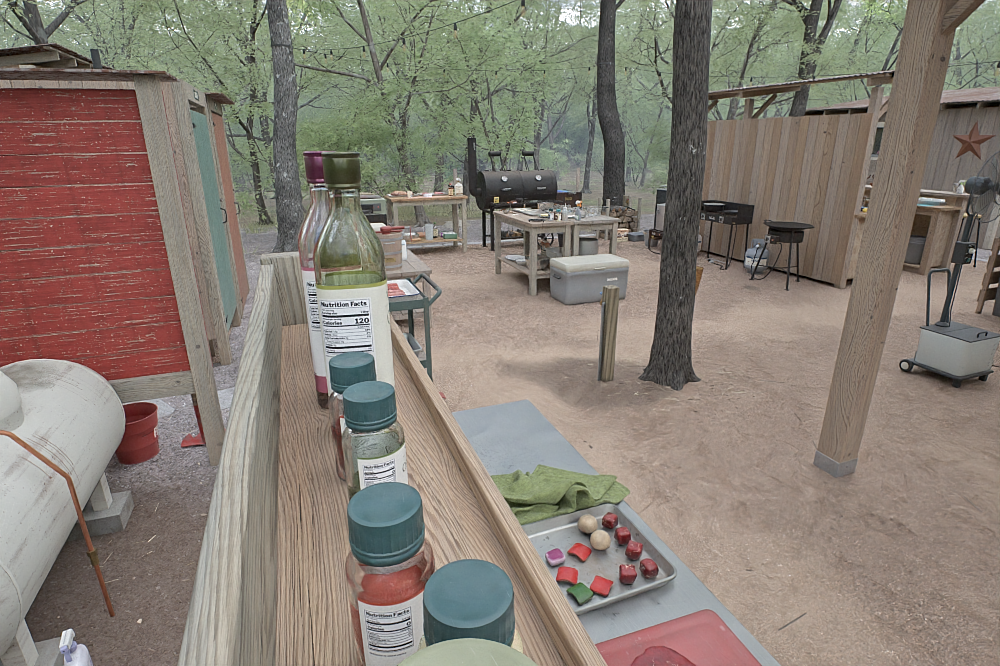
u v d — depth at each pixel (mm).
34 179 2410
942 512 2591
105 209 2542
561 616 302
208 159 4539
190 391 2889
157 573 2243
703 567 2274
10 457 1758
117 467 2992
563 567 1036
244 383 412
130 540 2431
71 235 2524
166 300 2752
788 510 2623
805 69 11217
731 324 5331
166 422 3484
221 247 4692
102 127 2443
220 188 5133
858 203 6292
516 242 9785
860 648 1892
